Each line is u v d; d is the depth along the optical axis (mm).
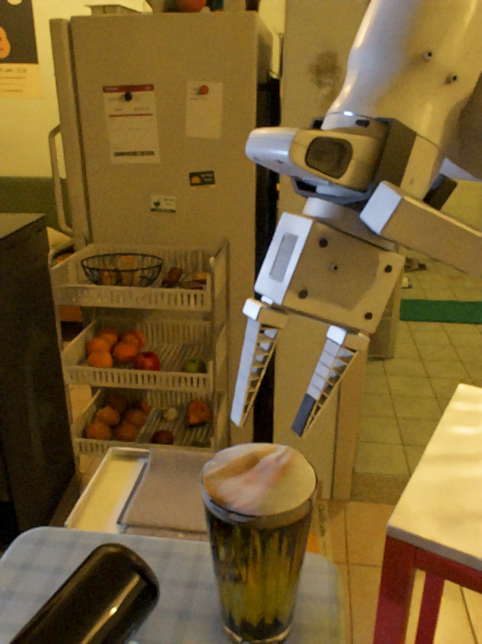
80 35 1520
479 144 389
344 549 1697
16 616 477
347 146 345
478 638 1416
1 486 1604
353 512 1848
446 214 327
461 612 1488
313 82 1432
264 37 1672
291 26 1391
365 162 351
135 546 551
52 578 514
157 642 454
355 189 355
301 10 1375
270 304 390
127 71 1538
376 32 358
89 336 1698
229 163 1594
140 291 1418
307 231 370
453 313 3542
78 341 1613
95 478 669
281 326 395
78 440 1619
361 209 364
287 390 1775
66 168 1664
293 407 1795
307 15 1378
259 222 1808
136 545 552
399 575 627
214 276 1390
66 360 1543
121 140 1610
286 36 1401
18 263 1561
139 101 1563
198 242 1694
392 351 2932
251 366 398
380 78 357
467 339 3174
